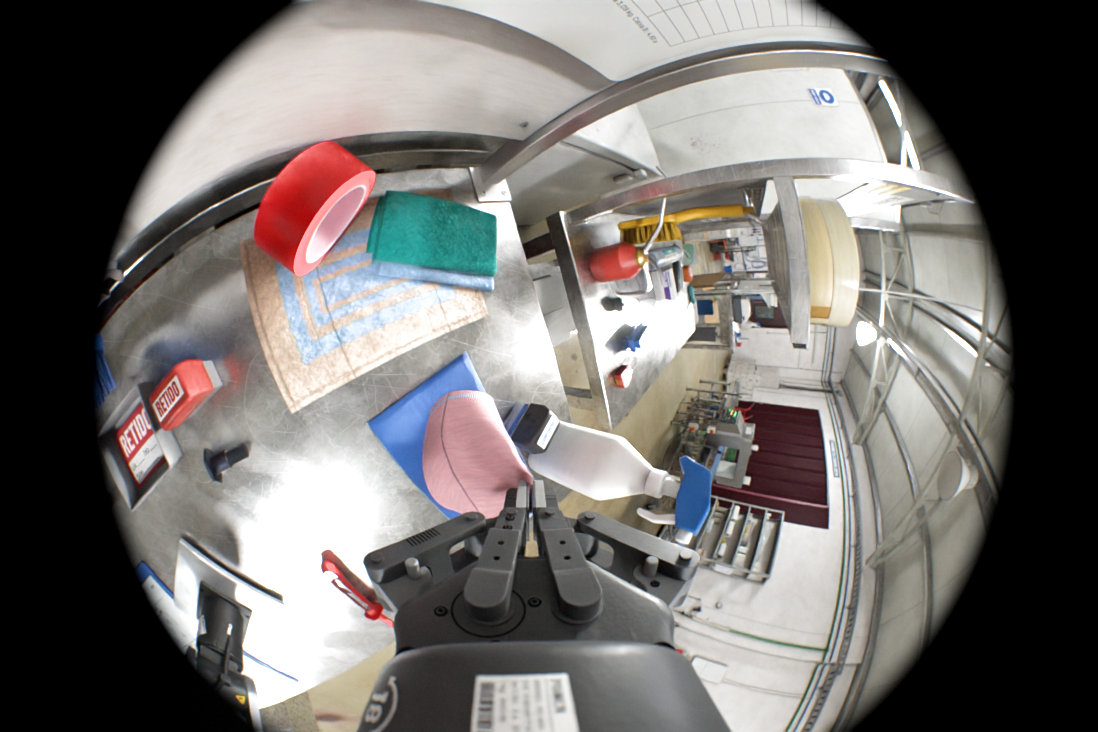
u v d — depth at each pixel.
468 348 0.315
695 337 3.180
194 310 0.070
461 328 0.305
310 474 0.181
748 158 0.970
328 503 0.193
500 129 0.179
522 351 0.378
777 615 1.698
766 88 0.518
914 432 1.301
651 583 0.069
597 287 0.496
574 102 0.152
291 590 0.131
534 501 0.125
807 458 3.883
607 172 0.729
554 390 0.433
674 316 0.834
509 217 0.333
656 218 0.398
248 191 0.085
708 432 2.973
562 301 1.182
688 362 3.841
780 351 6.555
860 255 3.236
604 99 0.141
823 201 0.183
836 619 0.966
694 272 4.017
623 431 2.397
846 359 4.767
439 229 0.234
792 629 1.352
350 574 0.198
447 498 0.165
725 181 0.225
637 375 0.648
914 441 1.255
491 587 0.055
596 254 0.457
